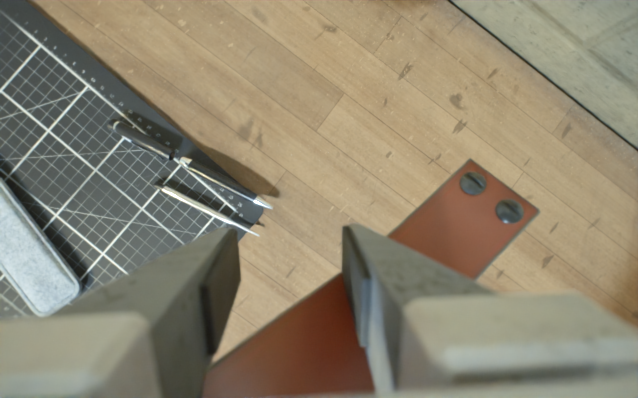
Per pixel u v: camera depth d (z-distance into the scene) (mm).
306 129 271
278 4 268
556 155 280
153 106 266
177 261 67
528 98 278
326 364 75
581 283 283
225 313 76
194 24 266
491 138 278
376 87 273
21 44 258
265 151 270
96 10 262
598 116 283
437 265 63
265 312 272
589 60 243
